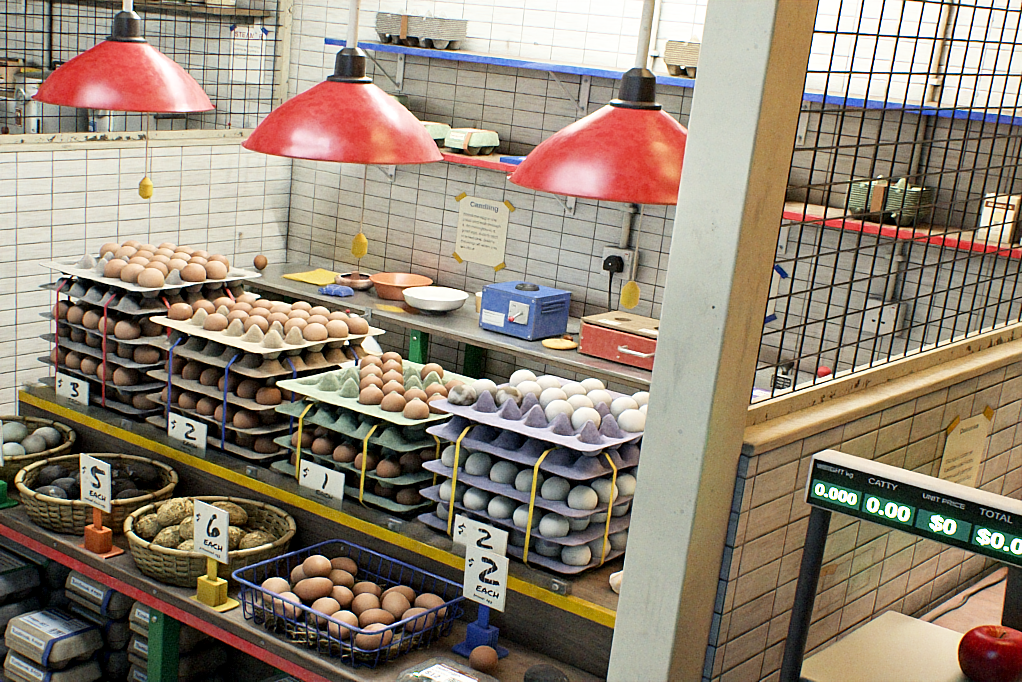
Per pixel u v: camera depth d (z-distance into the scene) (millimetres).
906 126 3154
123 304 2704
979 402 2130
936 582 2211
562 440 2116
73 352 2834
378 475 2362
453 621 2244
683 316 1551
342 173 4236
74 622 2601
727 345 1537
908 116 3147
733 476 1632
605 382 3781
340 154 2137
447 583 2217
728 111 1473
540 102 3750
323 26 4178
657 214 3589
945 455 2082
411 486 2382
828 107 3258
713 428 1565
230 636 2146
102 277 2747
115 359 2750
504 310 3671
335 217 4287
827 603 1913
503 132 3842
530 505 2150
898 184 3075
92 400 2798
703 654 1702
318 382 2503
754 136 1461
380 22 3842
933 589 2210
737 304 1528
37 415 2876
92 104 2450
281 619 2154
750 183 1478
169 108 2490
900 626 1818
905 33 3118
